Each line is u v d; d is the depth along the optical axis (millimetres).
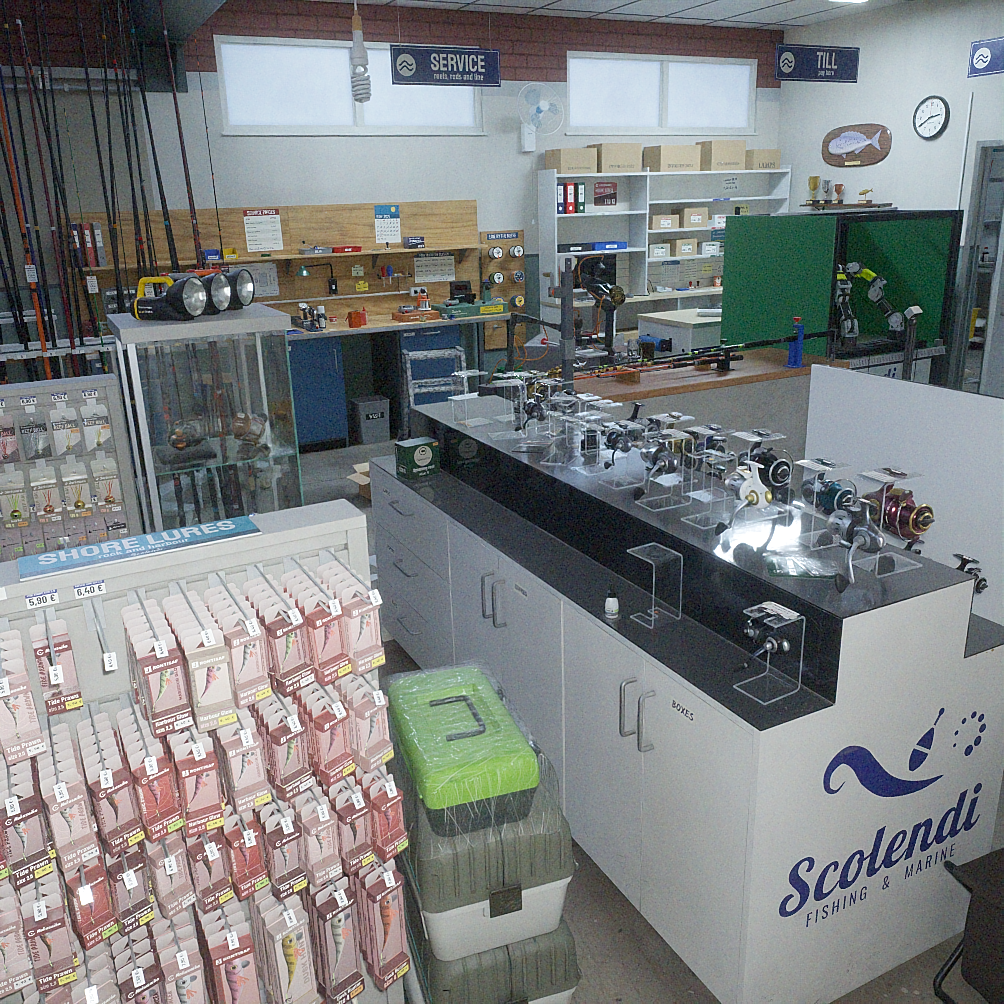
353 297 7396
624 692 2127
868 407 2577
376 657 1250
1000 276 6160
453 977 1533
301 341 6649
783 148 8867
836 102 8221
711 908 2014
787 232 5295
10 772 1097
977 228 7267
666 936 2208
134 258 6592
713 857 1974
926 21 7312
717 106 8587
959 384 7689
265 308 2651
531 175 7842
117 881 1157
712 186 8689
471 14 7249
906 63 7532
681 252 8447
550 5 7140
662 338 6699
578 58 7809
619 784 2290
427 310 7210
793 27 8474
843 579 1807
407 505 3364
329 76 6955
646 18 7803
